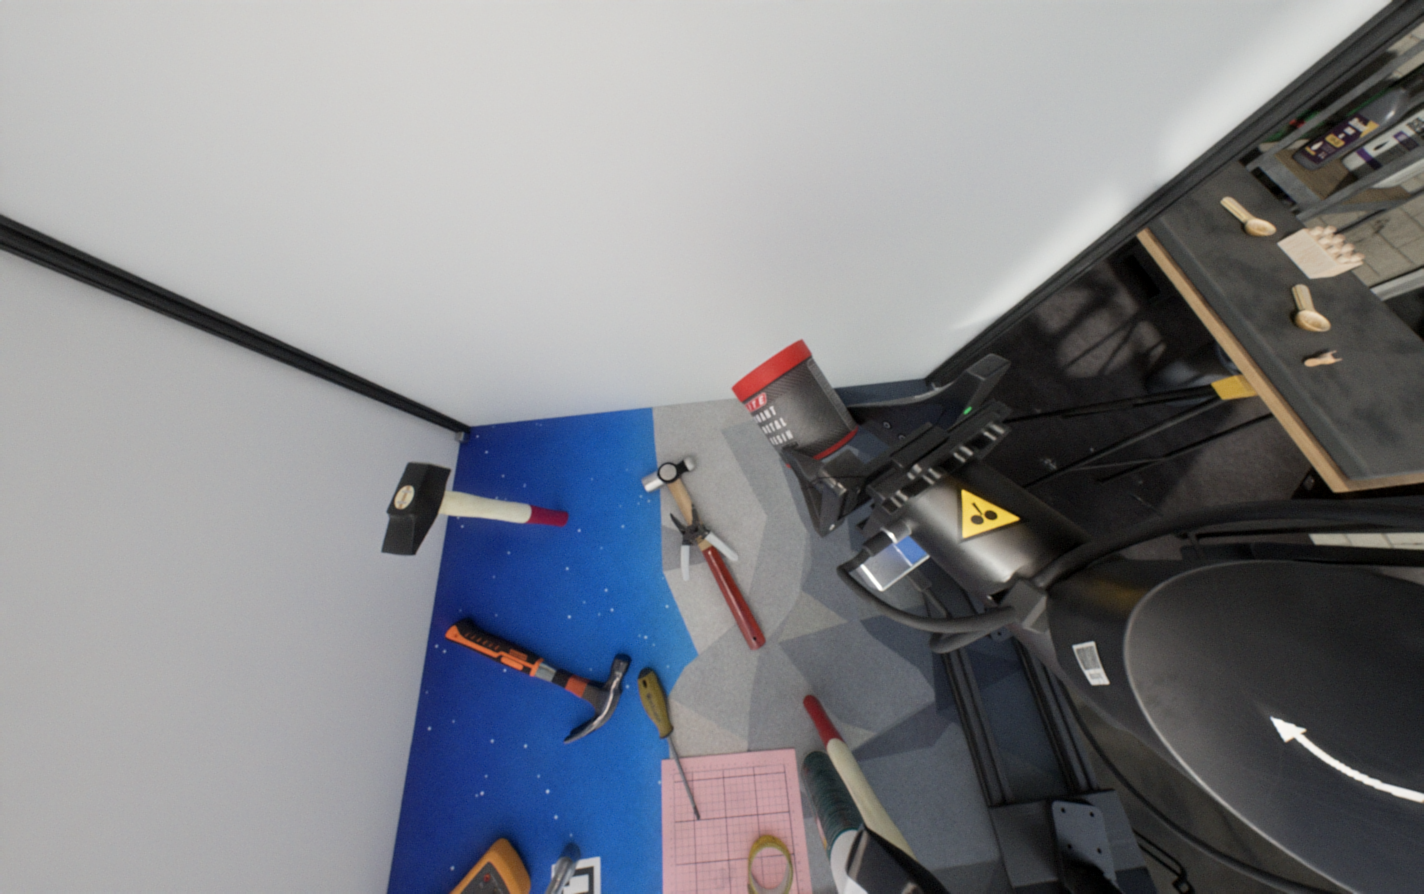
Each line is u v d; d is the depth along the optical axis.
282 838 0.354
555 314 0.399
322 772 0.394
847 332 0.508
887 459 0.139
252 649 0.349
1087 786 0.454
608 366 0.523
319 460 0.427
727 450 0.658
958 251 0.376
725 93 0.220
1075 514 1.315
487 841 0.463
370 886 0.428
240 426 0.359
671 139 0.241
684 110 0.226
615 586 0.575
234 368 0.360
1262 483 1.350
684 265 0.351
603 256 0.329
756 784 0.480
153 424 0.303
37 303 0.256
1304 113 1.403
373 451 0.497
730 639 0.545
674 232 0.313
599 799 0.477
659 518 0.614
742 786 0.479
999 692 0.517
